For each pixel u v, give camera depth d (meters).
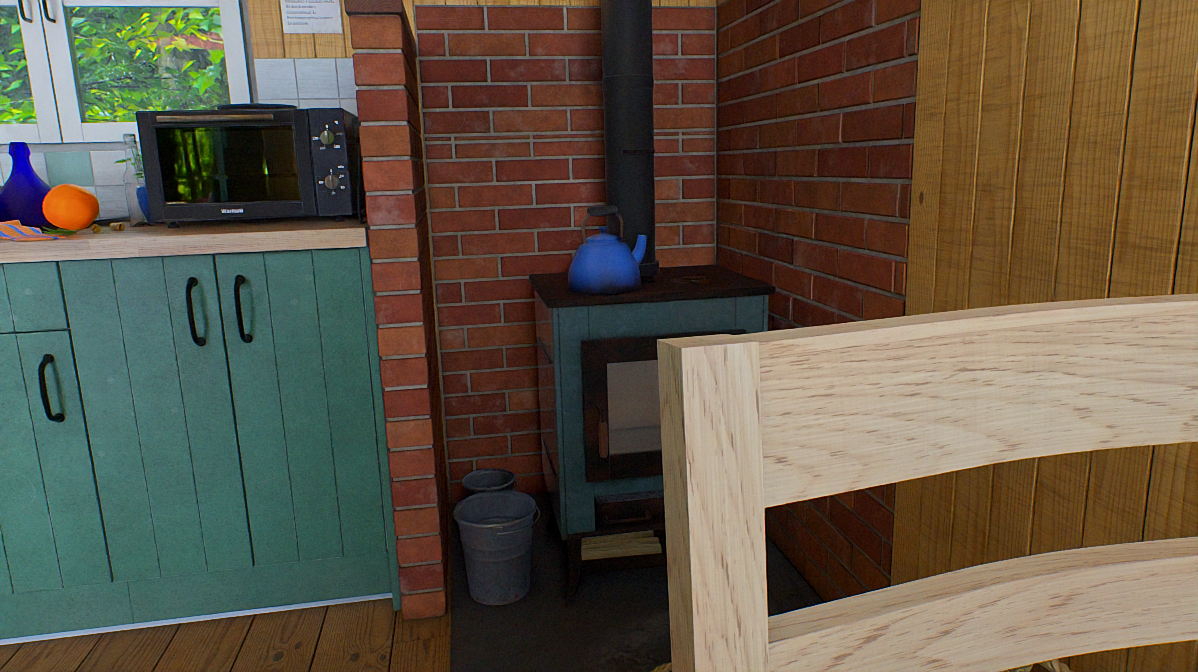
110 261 1.585
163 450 1.677
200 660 1.680
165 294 1.616
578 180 2.310
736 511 0.329
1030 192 1.084
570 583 1.843
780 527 2.069
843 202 1.612
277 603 1.857
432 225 2.255
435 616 1.817
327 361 1.703
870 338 0.349
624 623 1.762
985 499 1.223
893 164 1.418
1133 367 0.396
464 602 1.867
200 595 1.819
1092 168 0.976
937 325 0.361
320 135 1.773
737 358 0.323
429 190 2.233
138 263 1.594
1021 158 1.097
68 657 1.704
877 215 1.492
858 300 1.577
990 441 0.386
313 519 1.767
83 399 1.627
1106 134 0.952
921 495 1.401
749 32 2.049
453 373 2.355
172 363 1.645
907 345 0.357
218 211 1.764
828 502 1.775
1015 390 0.384
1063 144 1.020
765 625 0.338
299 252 1.648
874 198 1.492
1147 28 0.887
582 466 1.773
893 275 1.445
